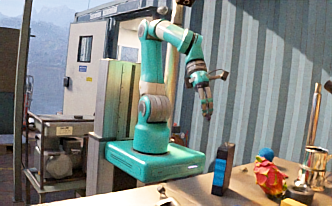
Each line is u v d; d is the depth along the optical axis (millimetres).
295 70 2224
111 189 1161
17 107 2186
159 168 926
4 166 3021
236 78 2701
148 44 1028
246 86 2572
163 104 989
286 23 2249
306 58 2111
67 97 5083
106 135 1118
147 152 977
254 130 2529
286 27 2251
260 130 2483
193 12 3122
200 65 808
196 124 3087
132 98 1167
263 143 2424
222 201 681
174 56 1179
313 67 2068
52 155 1914
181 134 2804
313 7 2048
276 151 2335
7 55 3892
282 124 2306
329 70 1992
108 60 1081
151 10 3714
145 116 981
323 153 779
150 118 973
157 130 989
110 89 1101
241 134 2604
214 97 2919
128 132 1178
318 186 781
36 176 2115
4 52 3857
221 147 707
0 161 3158
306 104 2111
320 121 2046
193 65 810
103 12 4820
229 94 2736
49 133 1896
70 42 5022
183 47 830
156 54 1028
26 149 2198
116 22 4471
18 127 2211
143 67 1030
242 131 2596
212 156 2891
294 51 2229
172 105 1205
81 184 2095
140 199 653
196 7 3086
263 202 686
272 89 2359
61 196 2513
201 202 667
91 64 4671
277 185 708
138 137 992
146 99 983
